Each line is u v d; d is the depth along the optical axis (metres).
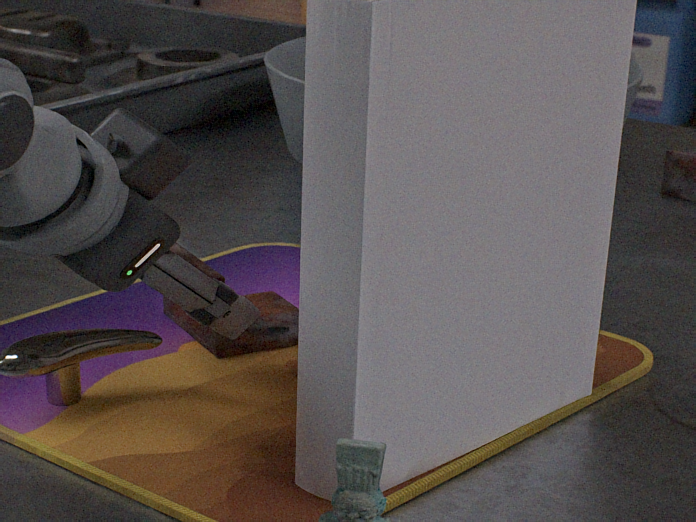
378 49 0.433
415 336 0.490
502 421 0.543
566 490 0.517
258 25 1.096
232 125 0.968
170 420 0.552
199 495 0.499
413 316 0.486
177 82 0.917
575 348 0.564
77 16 1.187
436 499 0.509
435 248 0.482
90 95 0.867
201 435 0.541
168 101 0.927
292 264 0.714
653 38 2.407
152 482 0.507
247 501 0.496
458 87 0.464
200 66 1.018
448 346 0.504
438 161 0.469
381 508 0.413
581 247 0.544
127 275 0.487
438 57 0.453
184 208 0.803
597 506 0.507
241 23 1.103
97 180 0.455
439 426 0.515
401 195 0.462
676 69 2.413
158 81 0.904
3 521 0.487
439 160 0.469
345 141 0.446
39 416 0.552
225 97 0.972
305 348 0.484
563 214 0.529
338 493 0.412
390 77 0.441
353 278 0.461
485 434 0.538
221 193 0.830
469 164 0.481
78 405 0.562
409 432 0.504
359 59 0.434
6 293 0.679
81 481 0.514
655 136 0.969
